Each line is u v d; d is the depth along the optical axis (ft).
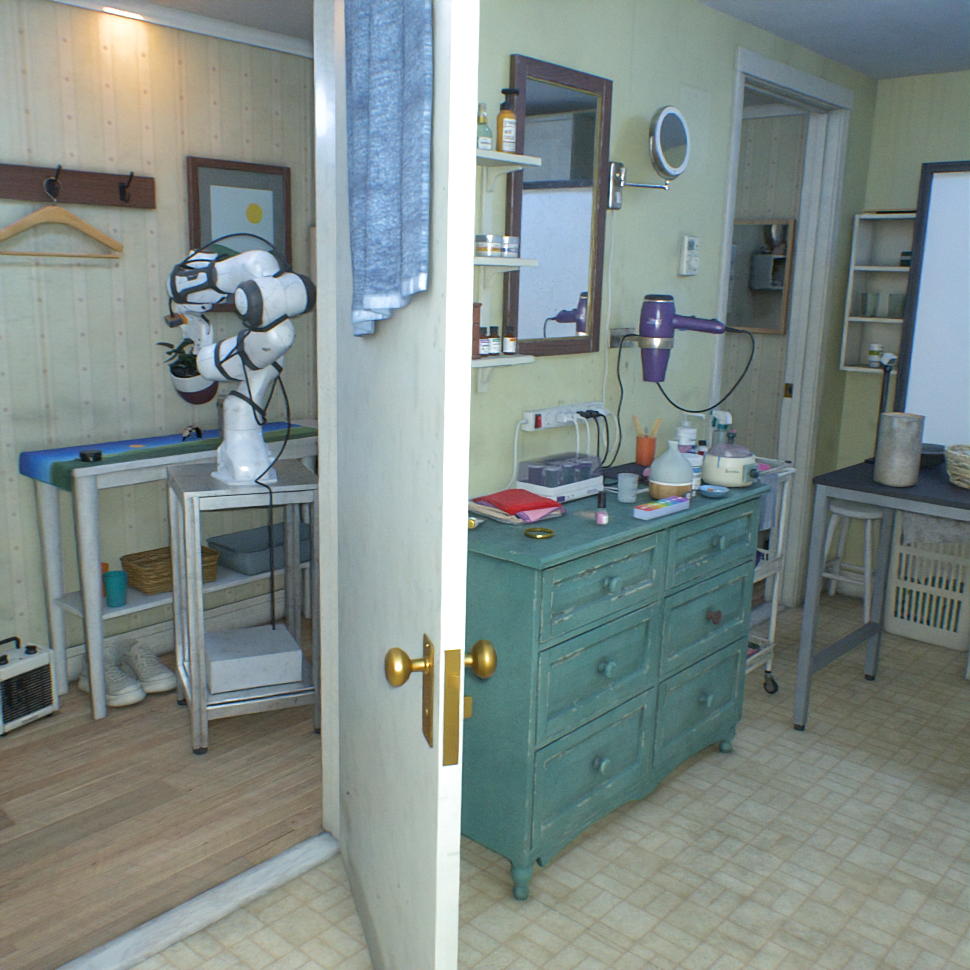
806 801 8.733
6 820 8.116
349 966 6.529
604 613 7.350
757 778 9.111
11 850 7.709
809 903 7.311
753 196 15.665
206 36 10.790
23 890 7.227
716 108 10.167
